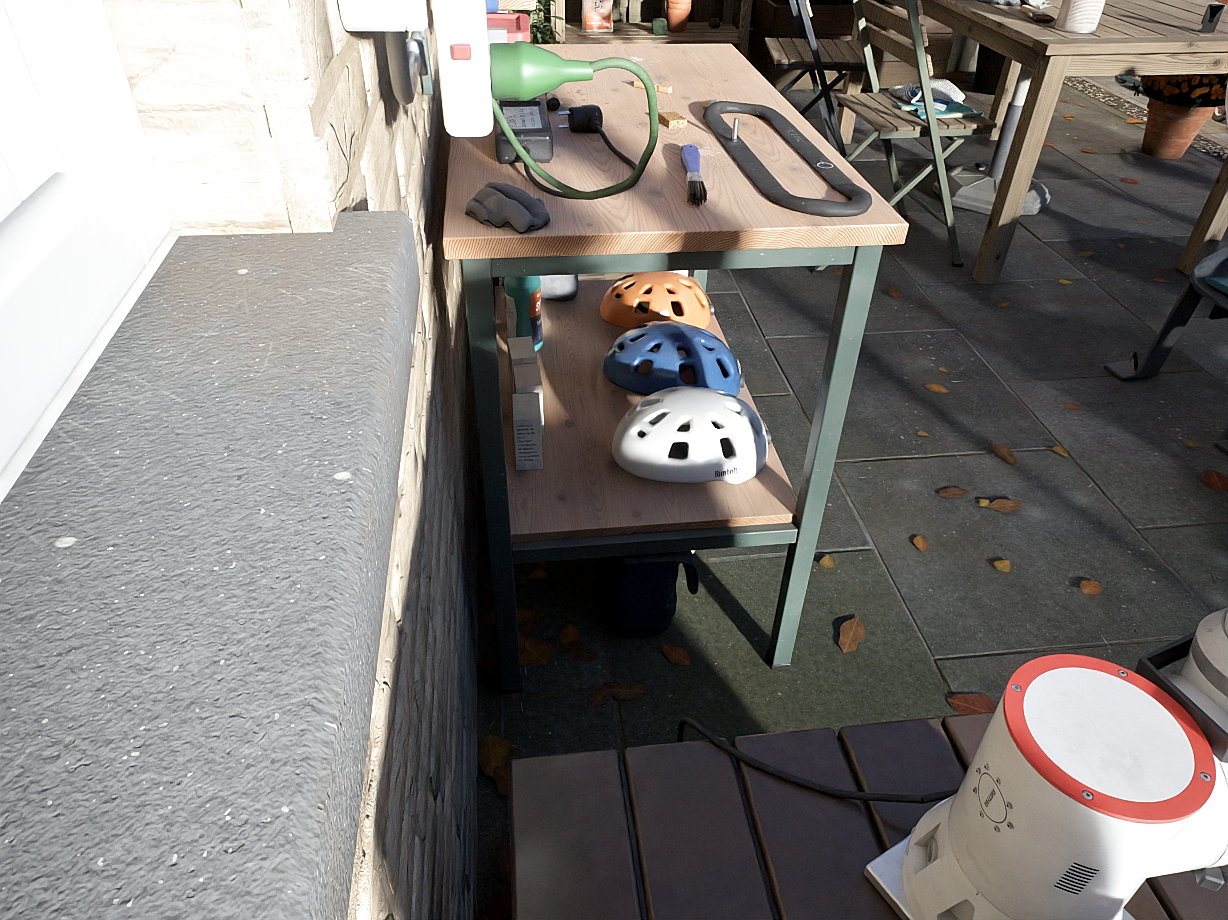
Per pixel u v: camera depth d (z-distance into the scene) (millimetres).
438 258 1239
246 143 462
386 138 750
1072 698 546
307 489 315
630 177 726
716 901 664
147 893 201
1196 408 2308
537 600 1705
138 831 212
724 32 4531
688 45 1763
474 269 1031
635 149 1246
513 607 1394
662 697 1530
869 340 2557
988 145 4026
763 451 1453
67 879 203
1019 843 540
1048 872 535
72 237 367
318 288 441
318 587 277
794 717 1504
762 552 1829
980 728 793
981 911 589
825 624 1674
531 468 1453
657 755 762
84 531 295
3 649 255
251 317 415
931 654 1625
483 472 1219
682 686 1550
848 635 1648
